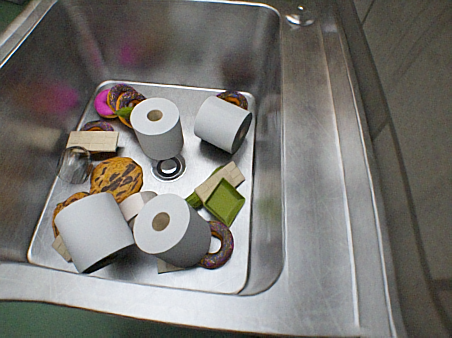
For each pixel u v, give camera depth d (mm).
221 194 642
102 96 777
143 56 772
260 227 513
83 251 443
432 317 229
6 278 307
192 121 786
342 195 375
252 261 558
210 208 617
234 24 665
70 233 452
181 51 747
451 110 227
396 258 283
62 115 689
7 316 1059
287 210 362
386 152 329
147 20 675
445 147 229
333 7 506
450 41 241
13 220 544
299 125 435
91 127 727
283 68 502
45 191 645
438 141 238
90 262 438
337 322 295
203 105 663
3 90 499
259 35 681
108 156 719
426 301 234
